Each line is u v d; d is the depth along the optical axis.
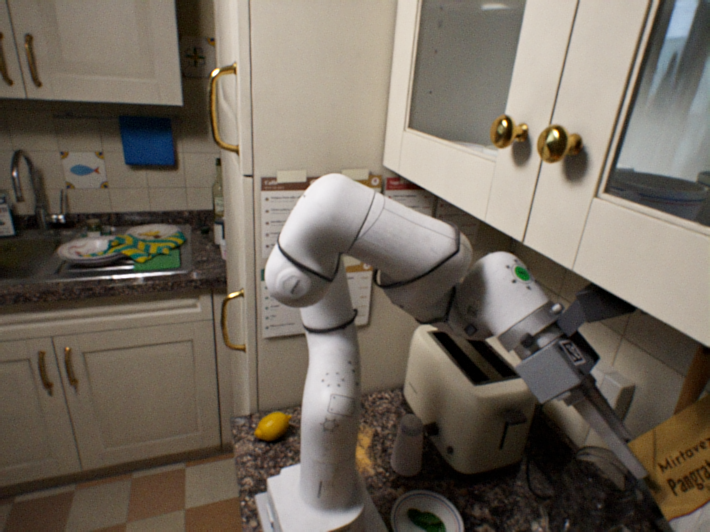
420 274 0.495
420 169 0.683
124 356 1.563
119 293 1.429
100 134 1.776
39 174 1.760
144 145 1.787
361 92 0.757
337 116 0.760
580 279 0.826
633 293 0.358
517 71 0.467
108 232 1.744
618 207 0.366
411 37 0.681
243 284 0.863
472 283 0.528
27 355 1.450
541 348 0.493
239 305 1.019
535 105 0.445
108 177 1.844
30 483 1.705
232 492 1.785
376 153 0.809
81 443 1.637
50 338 1.452
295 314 0.882
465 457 0.794
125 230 1.842
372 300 0.935
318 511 0.642
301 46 0.699
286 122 0.737
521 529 0.742
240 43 0.671
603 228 0.380
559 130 0.382
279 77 0.706
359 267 0.888
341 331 0.676
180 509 1.702
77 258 1.456
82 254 1.566
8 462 1.578
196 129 1.882
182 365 1.649
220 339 1.657
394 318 0.973
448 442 0.817
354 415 0.593
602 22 0.368
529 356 0.503
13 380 1.468
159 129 1.779
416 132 0.695
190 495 1.759
